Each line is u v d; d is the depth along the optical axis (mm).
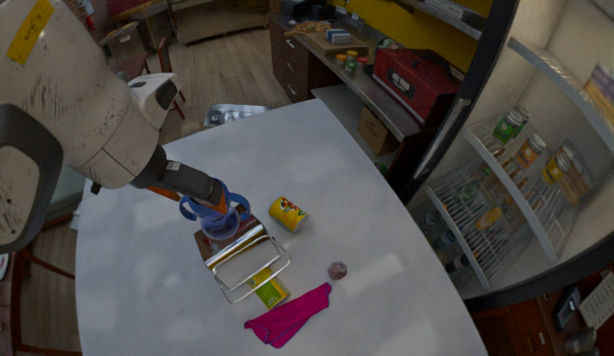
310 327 517
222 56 3336
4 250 58
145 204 764
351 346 475
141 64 1799
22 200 69
